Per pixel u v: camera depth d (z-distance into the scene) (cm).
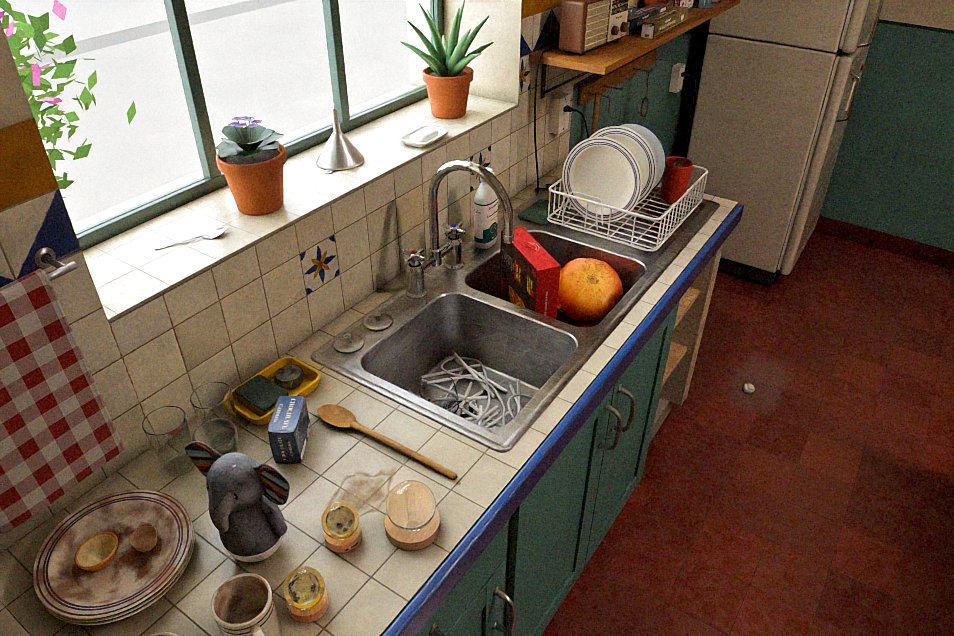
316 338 153.5
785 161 298.7
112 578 100.7
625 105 265.1
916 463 239.3
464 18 192.8
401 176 162.6
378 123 184.1
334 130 157.7
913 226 351.1
